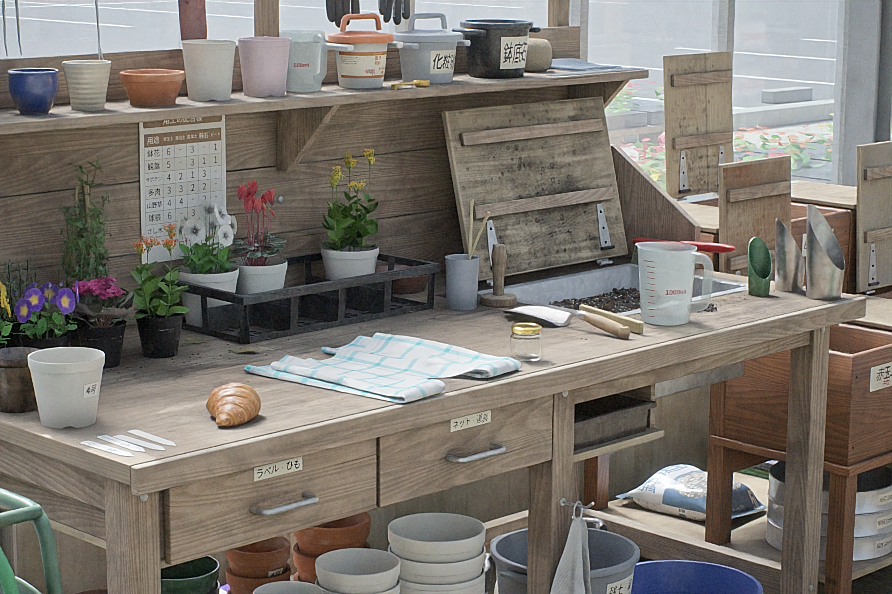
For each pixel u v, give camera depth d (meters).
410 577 3.625
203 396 3.347
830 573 4.480
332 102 3.920
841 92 5.853
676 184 5.046
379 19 4.098
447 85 4.150
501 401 3.468
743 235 4.633
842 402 4.399
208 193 3.982
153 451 3.011
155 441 3.062
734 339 3.927
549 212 4.428
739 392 4.598
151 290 3.587
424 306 4.065
